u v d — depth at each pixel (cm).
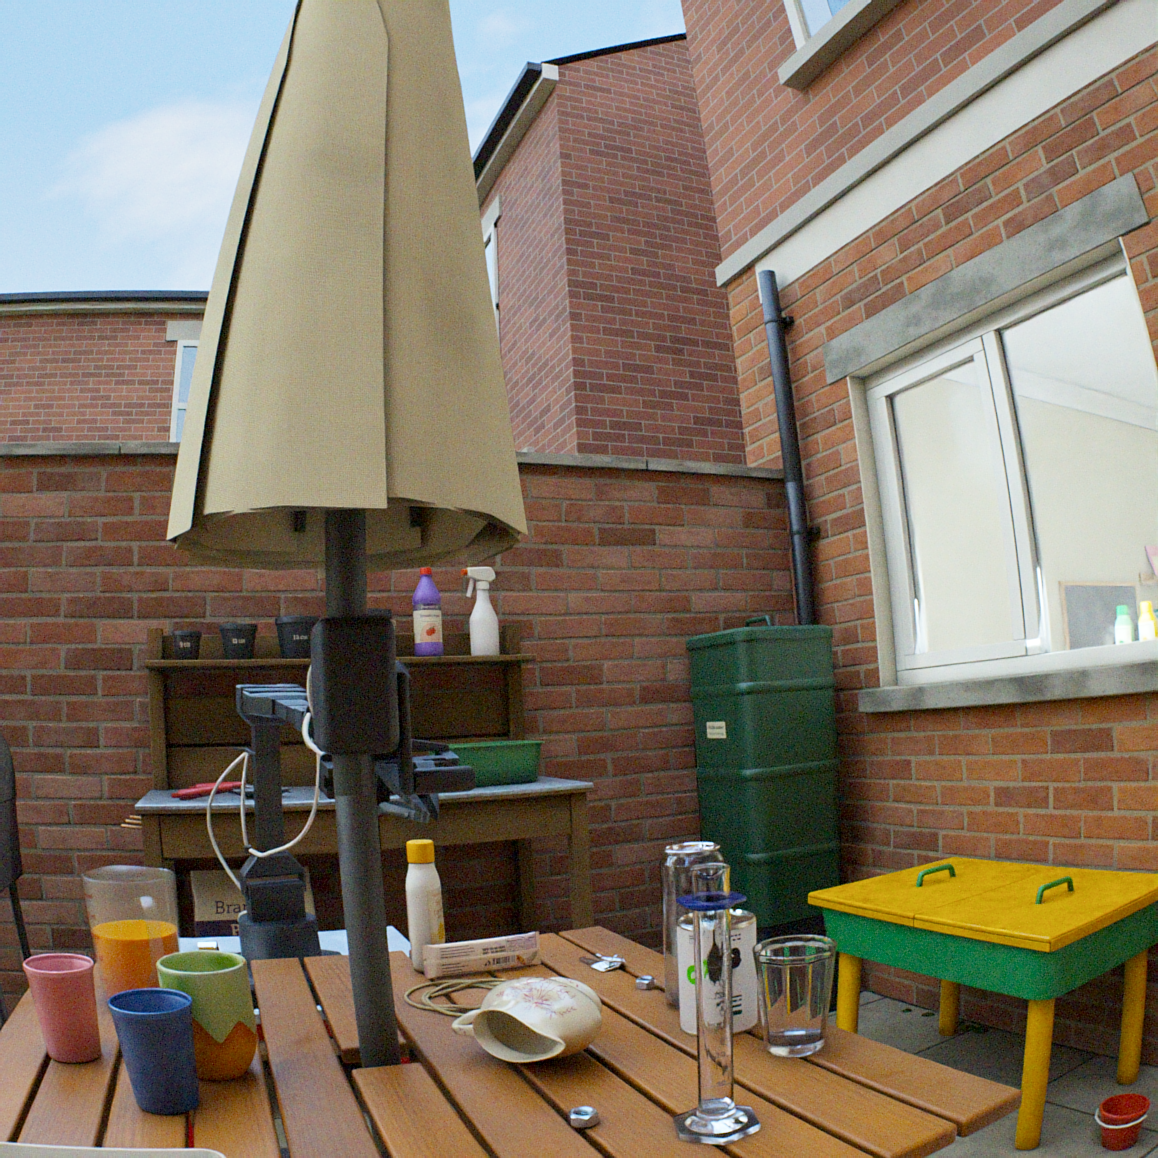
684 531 313.1
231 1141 54.0
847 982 211.4
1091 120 185.5
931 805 257.6
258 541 88.2
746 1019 77.7
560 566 294.1
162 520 247.8
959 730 248.1
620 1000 90.9
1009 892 187.7
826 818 272.2
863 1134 52.7
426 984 98.2
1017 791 225.1
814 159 302.2
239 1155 51.8
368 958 74.8
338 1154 53.8
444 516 93.5
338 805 77.0
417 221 74.7
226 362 70.9
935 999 247.0
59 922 218.2
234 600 253.3
